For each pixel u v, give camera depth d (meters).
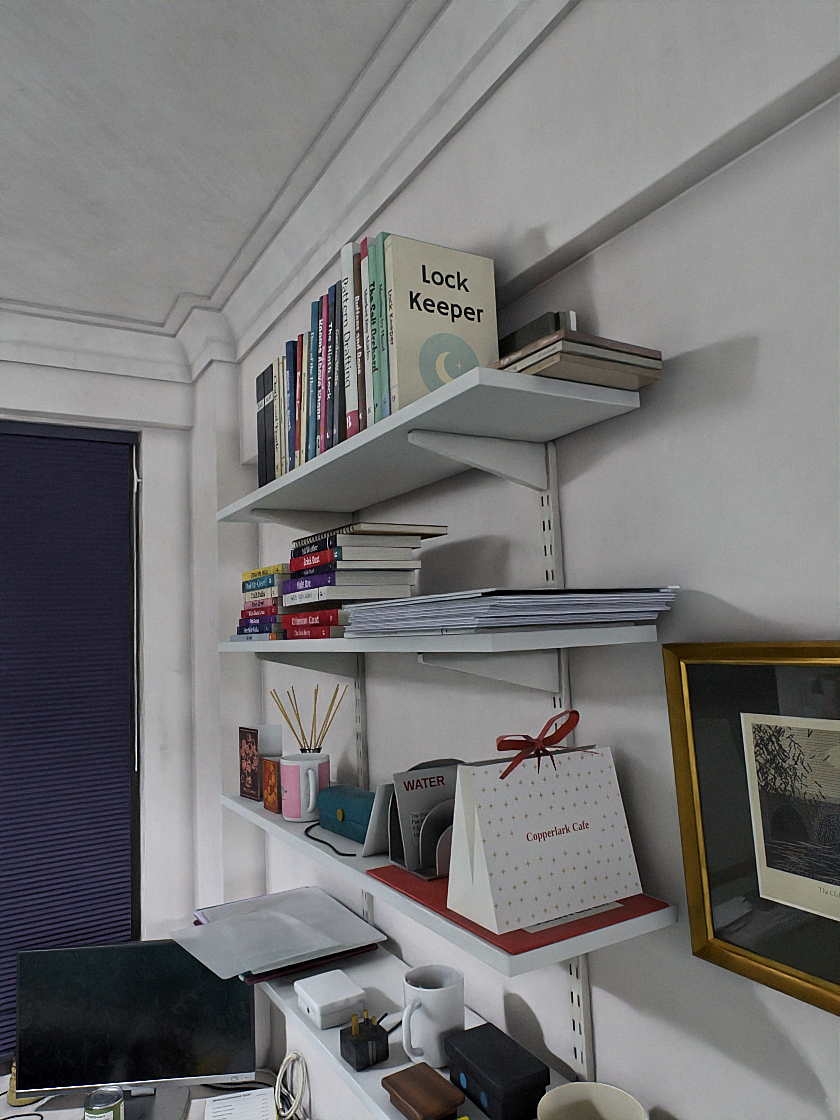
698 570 0.795
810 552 0.690
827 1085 0.669
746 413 0.749
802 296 0.700
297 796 1.218
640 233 0.872
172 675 2.120
